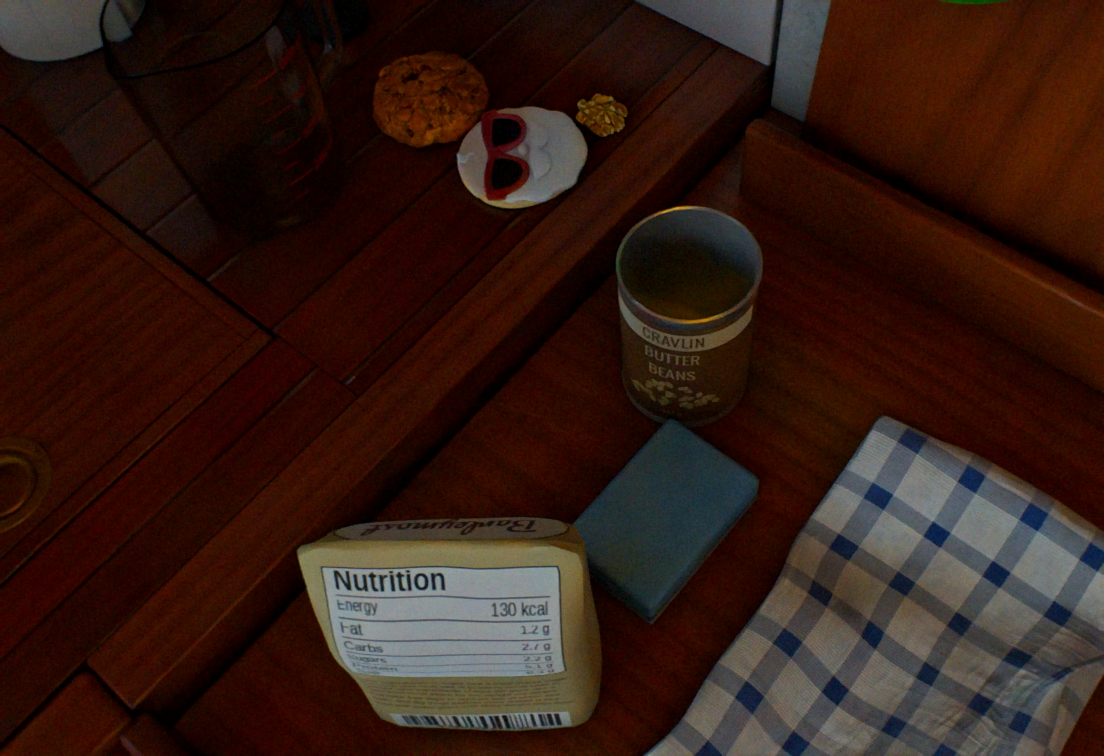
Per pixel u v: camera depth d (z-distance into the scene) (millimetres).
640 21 770
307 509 587
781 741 528
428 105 710
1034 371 638
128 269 685
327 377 631
